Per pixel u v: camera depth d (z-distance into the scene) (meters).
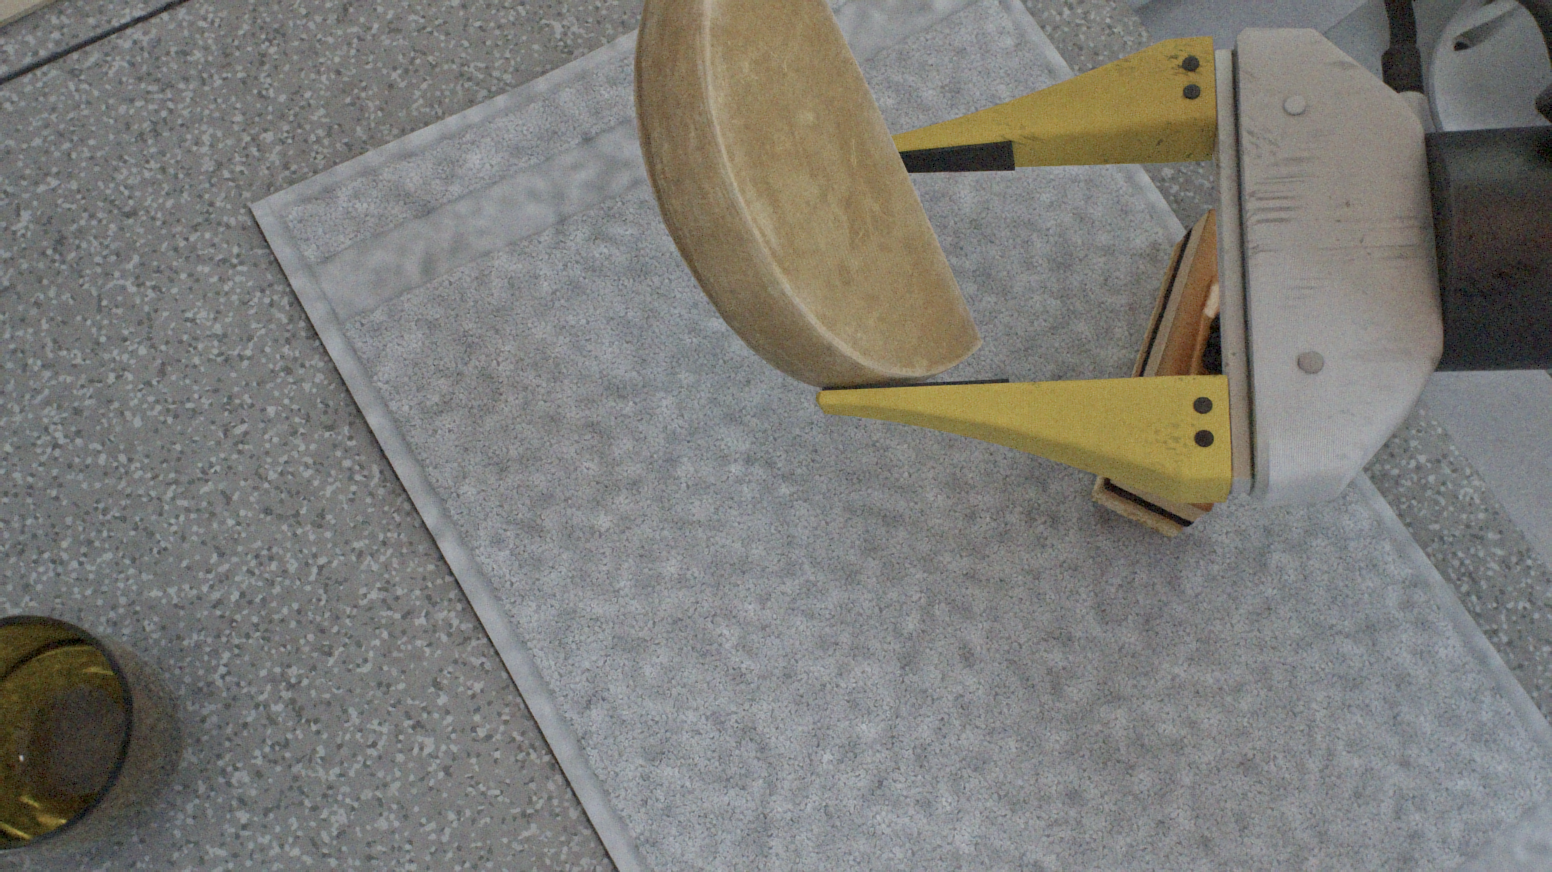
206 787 0.557
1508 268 0.335
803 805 0.574
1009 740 0.590
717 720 0.580
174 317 0.609
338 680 0.574
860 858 0.570
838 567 0.603
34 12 0.643
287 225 0.622
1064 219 0.661
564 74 0.656
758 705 0.584
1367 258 0.353
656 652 0.585
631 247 0.635
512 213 0.634
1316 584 0.623
